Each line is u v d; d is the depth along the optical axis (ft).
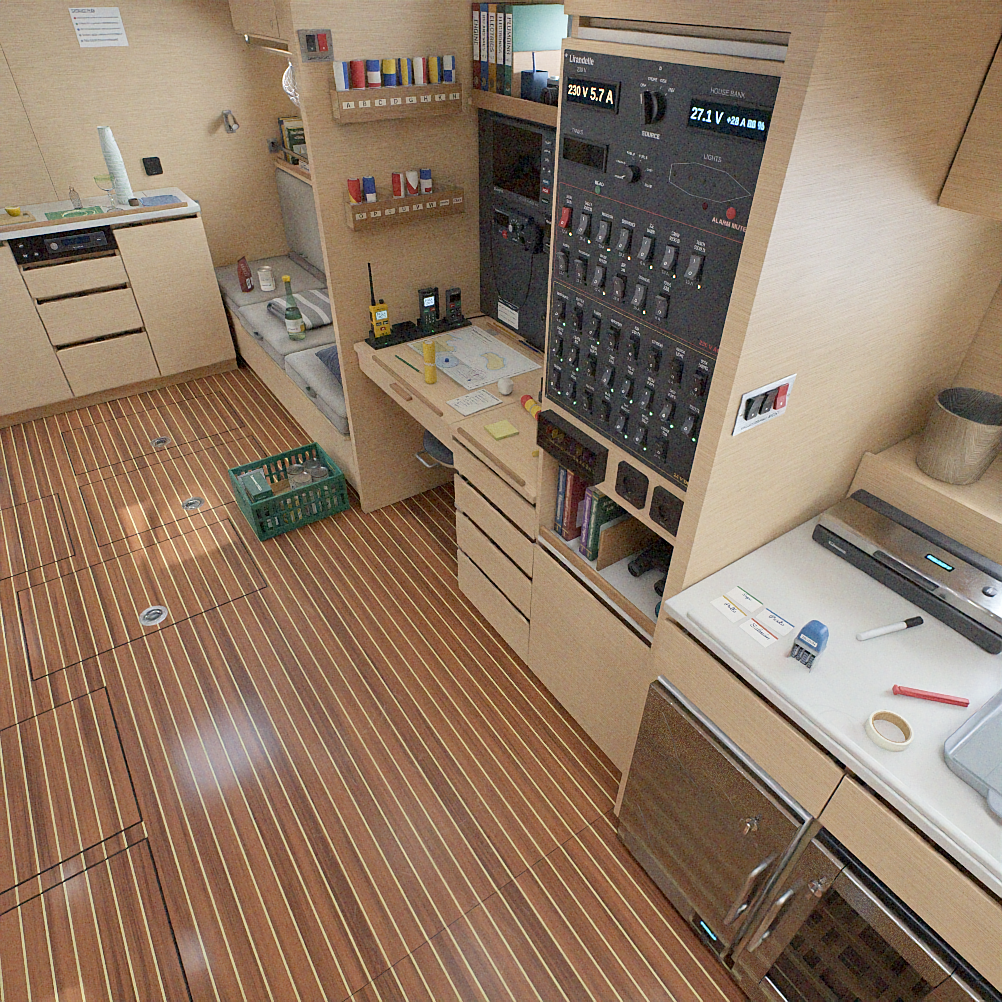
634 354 4.113
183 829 6.091
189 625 7.978
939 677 3.763
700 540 4.070
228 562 8.828
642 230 3.747
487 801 6.324
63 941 5.383
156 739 6.798
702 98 3.145
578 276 4.288
